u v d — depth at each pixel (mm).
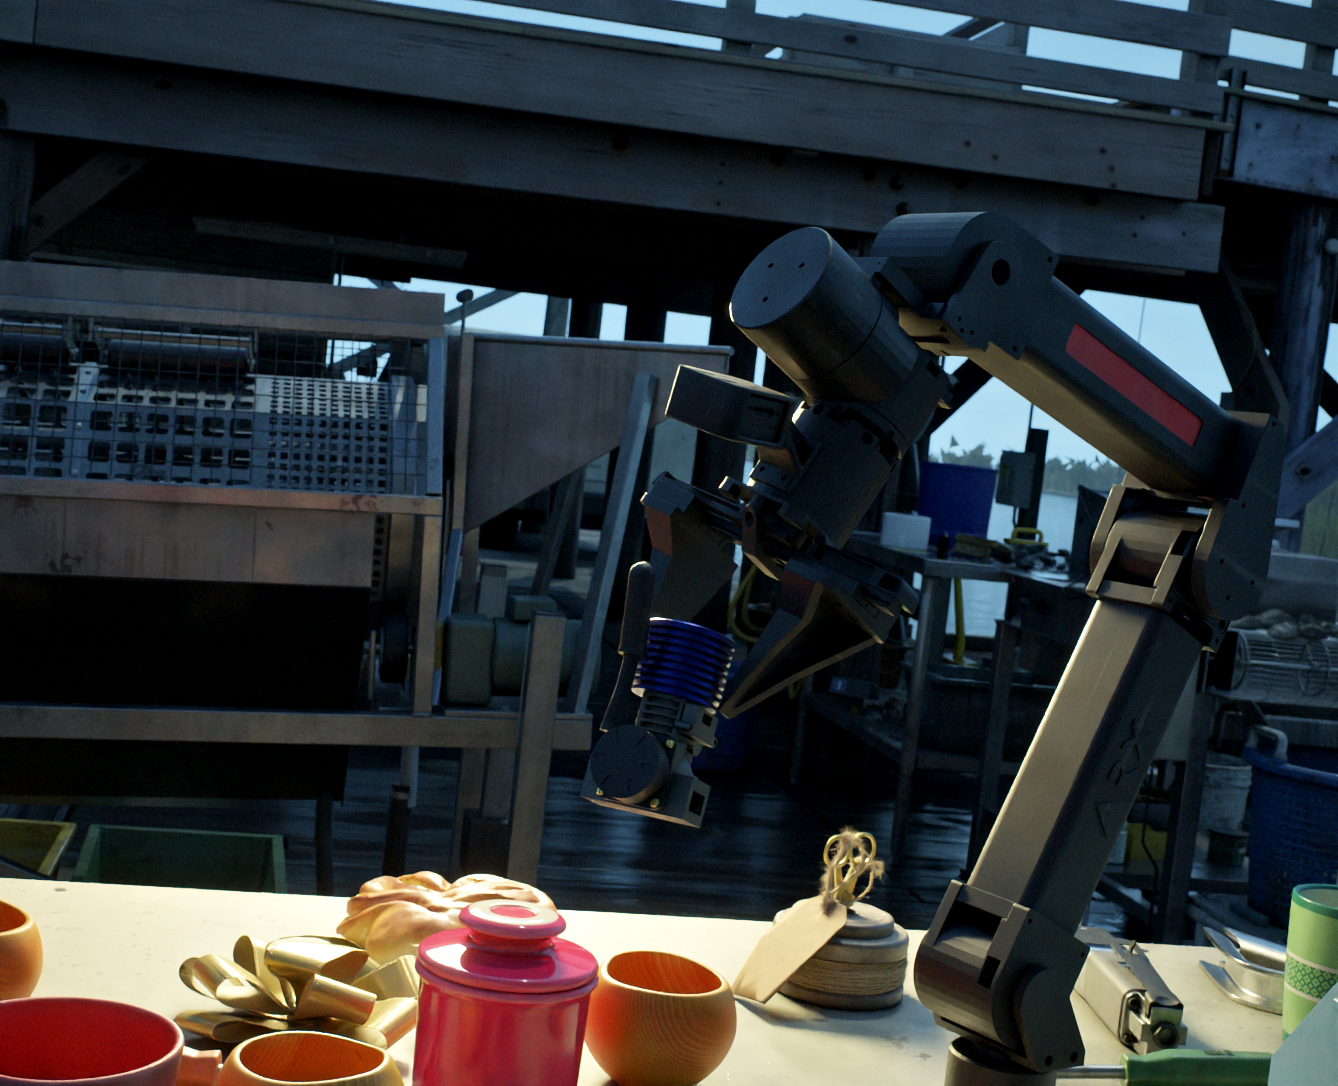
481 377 3194
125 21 5864
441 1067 1000
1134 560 1081
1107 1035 1305
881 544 6156
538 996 989
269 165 6465
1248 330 7670
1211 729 4352
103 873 3906
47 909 1315
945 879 5493
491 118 6370
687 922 1473
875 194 6662
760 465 921
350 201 8517
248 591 2969
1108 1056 1259
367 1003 1069
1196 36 6586
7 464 2976
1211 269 6945
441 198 8597
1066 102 6496
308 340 8564
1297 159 7316
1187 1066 1178
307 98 6242
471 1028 991
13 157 6123
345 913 1390
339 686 3248
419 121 6323
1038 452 10204
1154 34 6554
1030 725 5785
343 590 2987
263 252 8493
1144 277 11478
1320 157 7335
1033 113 6491
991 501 6560
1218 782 5824
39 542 2880
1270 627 4405
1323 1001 1027
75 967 1199
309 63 5987
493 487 3200
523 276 11018
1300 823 4118
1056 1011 1014
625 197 6484
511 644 3047
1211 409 1055
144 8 5873
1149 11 6544
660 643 892
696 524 949
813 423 917
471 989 988
